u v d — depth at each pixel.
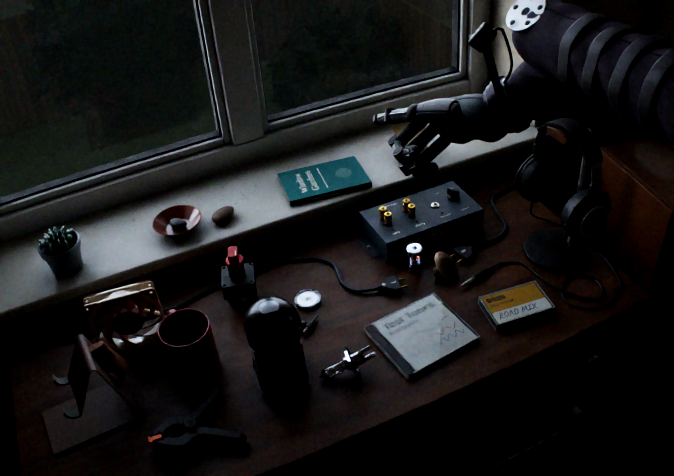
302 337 1.077
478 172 1.434
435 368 1.004
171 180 1.337
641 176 1.274
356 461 1.129
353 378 1.002
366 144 1.420
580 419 1.293
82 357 0.904
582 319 1.053
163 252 1.183
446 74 1.512
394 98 1.468
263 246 1.299
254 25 1.253
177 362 0.972
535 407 1.161
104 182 1.290
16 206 1.235
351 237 1.271
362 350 1.002
